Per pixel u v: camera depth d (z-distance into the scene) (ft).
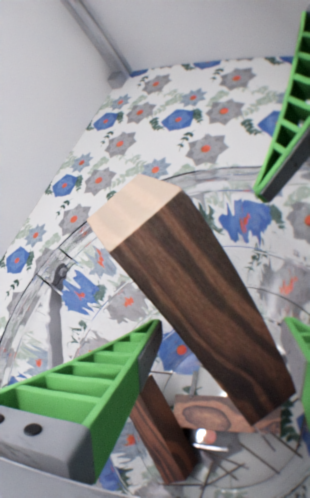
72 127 2.599
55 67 2.321
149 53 2.316
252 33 1.557
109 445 0.249
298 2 1.159
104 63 2.577
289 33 1.371
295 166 0.323
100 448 0.231
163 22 1.934
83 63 2.454
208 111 1.821
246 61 1.757
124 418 0.285
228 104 1.728
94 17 2.215
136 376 0.322
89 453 0.212
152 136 2.079
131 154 2.141
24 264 2.365
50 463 0.191
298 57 0.296
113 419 0.257
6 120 2.244
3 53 2.050
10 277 2.404
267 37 1.506
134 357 0.325
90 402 0.251
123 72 2.572
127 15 2.060
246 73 1.718
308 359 0.227
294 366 0.265
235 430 0.926
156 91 2.276
